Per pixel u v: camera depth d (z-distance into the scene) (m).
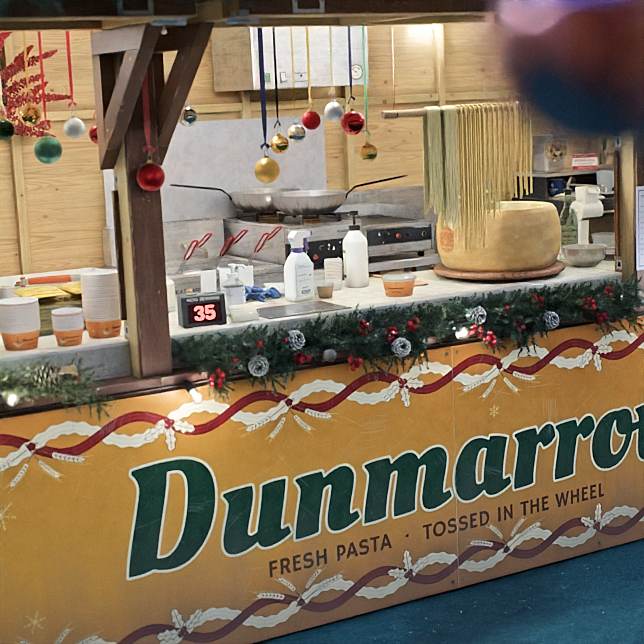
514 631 4.165
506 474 4.565
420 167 7.336
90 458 3.796
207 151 6.633
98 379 3.851
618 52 0.383
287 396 4.095
